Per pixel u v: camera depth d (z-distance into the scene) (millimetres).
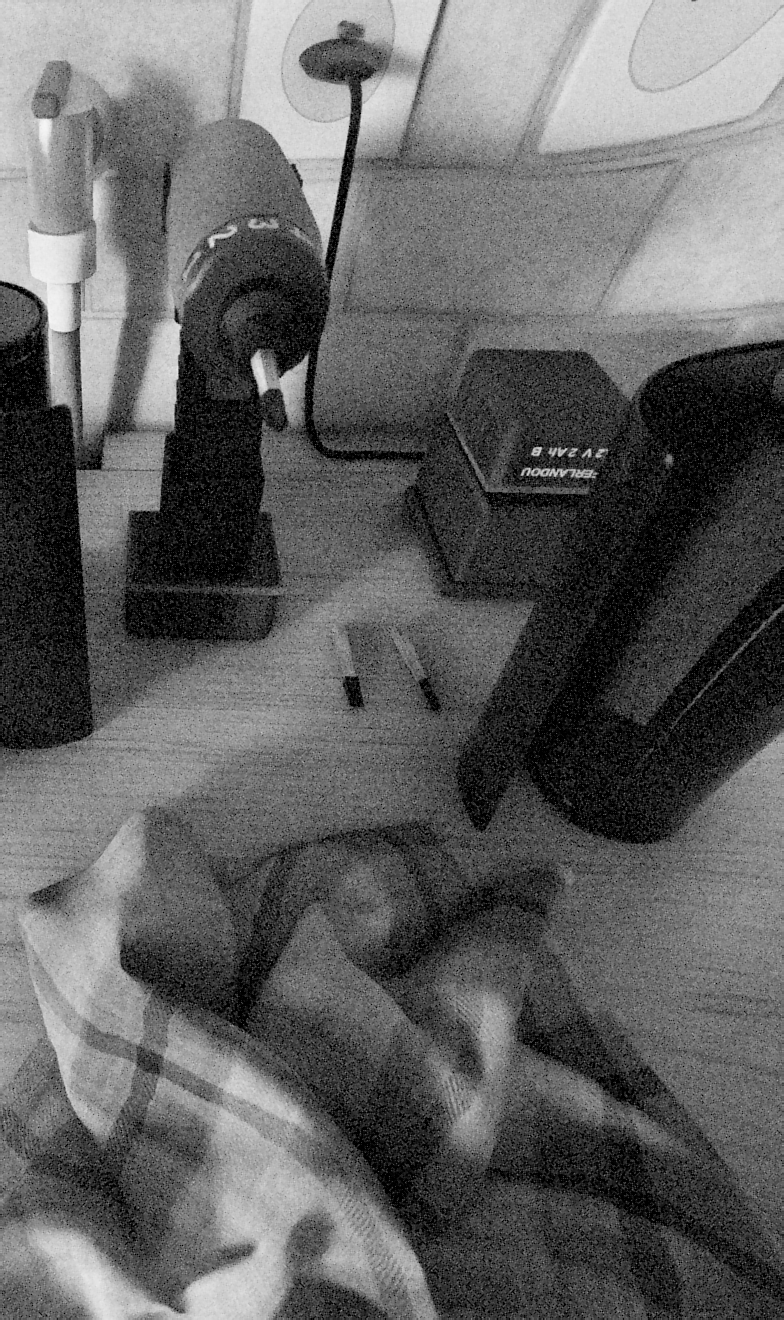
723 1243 202
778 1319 194
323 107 378
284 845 307
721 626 290
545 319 452
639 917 283
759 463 253
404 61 364
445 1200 207
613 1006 262
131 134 398
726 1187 214
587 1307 206
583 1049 252
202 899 267
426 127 387
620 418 332
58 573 264
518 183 402
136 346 480
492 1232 213
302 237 227
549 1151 228
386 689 361
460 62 369
